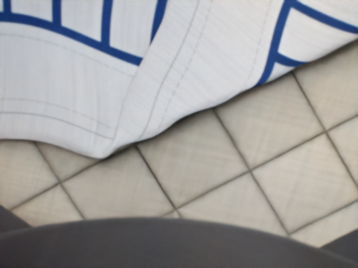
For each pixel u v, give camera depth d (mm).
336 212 627
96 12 584
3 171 616
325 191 621
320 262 75
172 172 618
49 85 595
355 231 133
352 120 611
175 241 73
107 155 592
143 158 616
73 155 614
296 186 620
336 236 629
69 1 583
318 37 578
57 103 598
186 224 76
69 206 625
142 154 615
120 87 596
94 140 601
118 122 590
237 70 582
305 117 610
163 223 76
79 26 586
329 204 625
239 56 582
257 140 612
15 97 597
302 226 631
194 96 587
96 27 587
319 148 615
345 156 616
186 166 616
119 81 595
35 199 624
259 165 618
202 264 70
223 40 582
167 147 613
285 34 579
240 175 620
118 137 588
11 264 71
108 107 599
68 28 587
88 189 620
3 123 601
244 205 623
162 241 73
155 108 587
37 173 618
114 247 72
